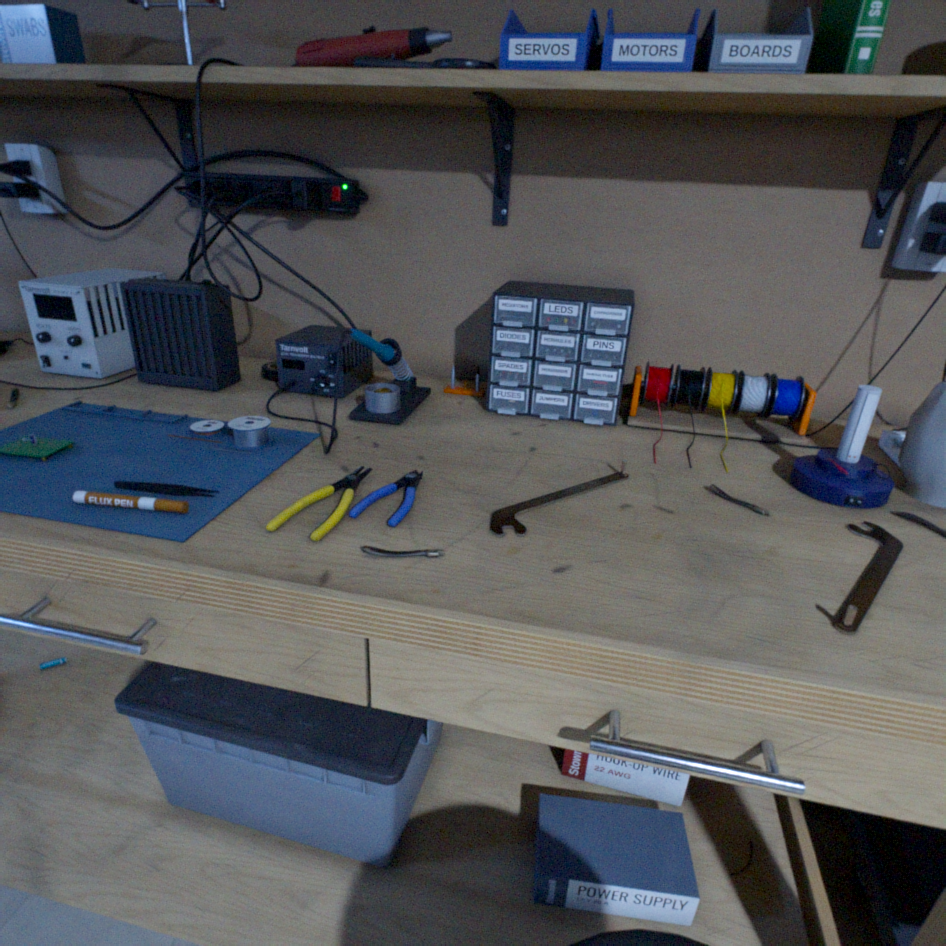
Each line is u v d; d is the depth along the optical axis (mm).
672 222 967
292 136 1039
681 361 1050
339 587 541
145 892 946
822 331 984
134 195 1144
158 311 967
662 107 858
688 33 817
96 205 1169
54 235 1214
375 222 1068
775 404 904
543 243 1021
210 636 625
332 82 801
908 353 969
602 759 1124
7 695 1284
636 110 902
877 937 1139
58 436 808
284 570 561
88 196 1165
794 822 1101
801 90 698
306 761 882
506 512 673
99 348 1024
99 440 802
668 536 647
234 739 904
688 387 922
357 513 650
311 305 1156
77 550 575
